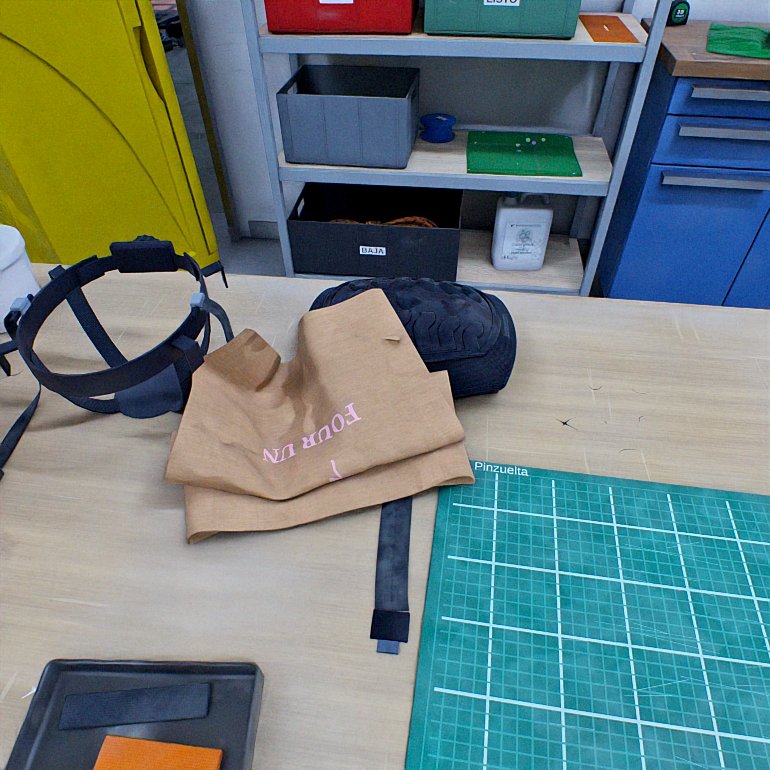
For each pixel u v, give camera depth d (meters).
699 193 1.634
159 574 0.445
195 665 0.376
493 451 0.527
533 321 0.662
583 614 0.414
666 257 1.796
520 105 1.954
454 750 0.354
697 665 0.387
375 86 1.877
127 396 0.582
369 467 0.478
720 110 1.468
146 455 0.530
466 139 1.938
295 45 1.522
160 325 0.668
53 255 1.840
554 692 0.377
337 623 0.416
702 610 0.414
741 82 1.414
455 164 1.797
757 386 0.581
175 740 0.360
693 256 1.780
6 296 0.637
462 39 1.475
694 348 0.624
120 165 1.824
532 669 0.388
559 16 1.419
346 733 0.365
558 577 0.435
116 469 0.519
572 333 0.645
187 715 0.366
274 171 1.788
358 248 1.967
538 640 0.402
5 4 1.383
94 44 1.583
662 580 0.432
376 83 1.870
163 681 0.386
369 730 0.366
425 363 0.545
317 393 0.529
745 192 1.612
